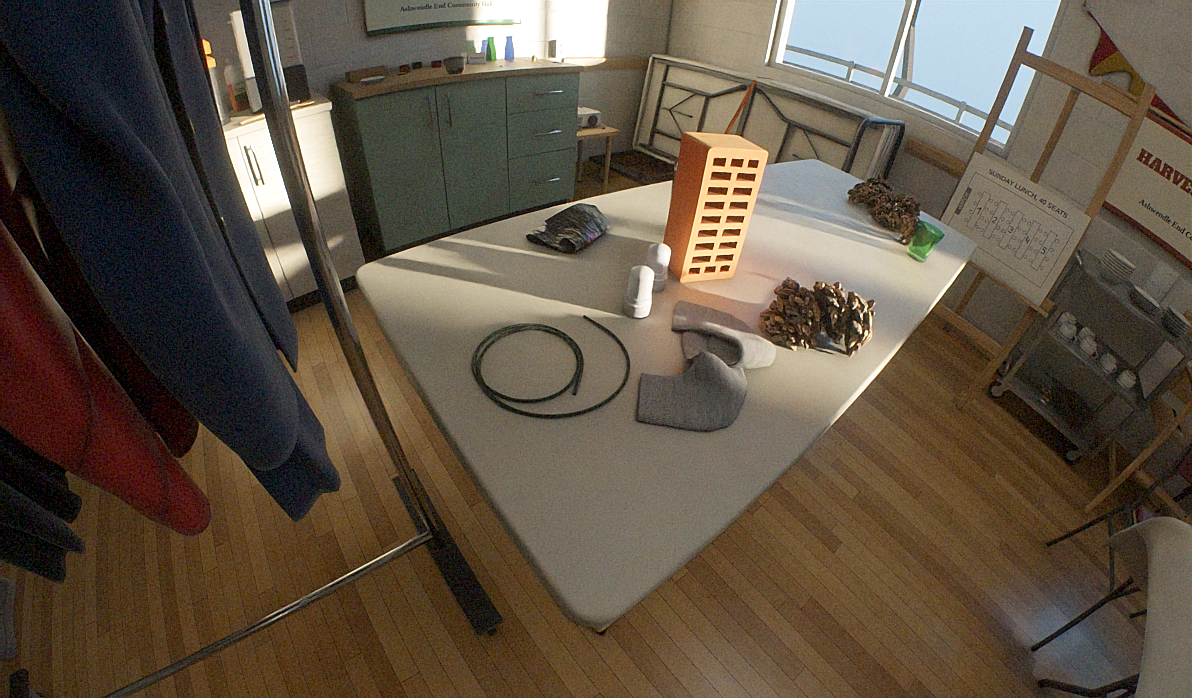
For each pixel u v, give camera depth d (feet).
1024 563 3.555
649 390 1.860
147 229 0.574
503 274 2.488
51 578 0.744
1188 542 1.404
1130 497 4.058
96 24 0.333
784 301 2.095
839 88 6.647
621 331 2.170
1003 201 4.083
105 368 0.733
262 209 4.683
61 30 0.288
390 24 5.641
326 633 3.092
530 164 7.328
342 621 3.186
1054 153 4.075
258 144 4.168
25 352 0.470
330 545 3.656
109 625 2.644
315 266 1.477
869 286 2.723
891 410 5.233
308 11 4.816
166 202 0.566
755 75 7.491
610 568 1.341
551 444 1.673
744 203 2.262
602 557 1.366
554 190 8.020
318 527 3.767
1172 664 1.021
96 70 0.374
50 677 2.090
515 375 1.921
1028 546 3.702
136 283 0.592
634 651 3.216
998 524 3.950
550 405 1.810
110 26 0.355
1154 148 2.689
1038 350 5.435
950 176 5.713
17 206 0.473
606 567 1.343
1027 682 2.630
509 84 6.090
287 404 1.165
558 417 1.759
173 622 2.854
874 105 6.237
